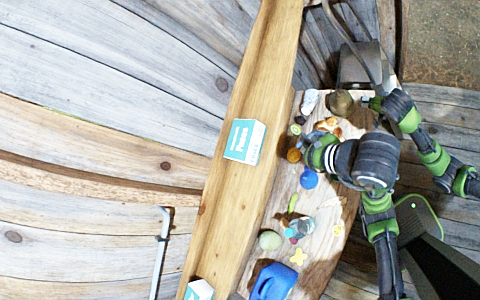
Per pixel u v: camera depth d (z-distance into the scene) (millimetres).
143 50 446
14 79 207
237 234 525
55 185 271
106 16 339
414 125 300
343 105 637
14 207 231
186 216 656
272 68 595
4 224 201
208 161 697
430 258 386
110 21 352
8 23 145
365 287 924
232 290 797
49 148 307
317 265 608
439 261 316
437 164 295
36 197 283
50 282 281
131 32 405
